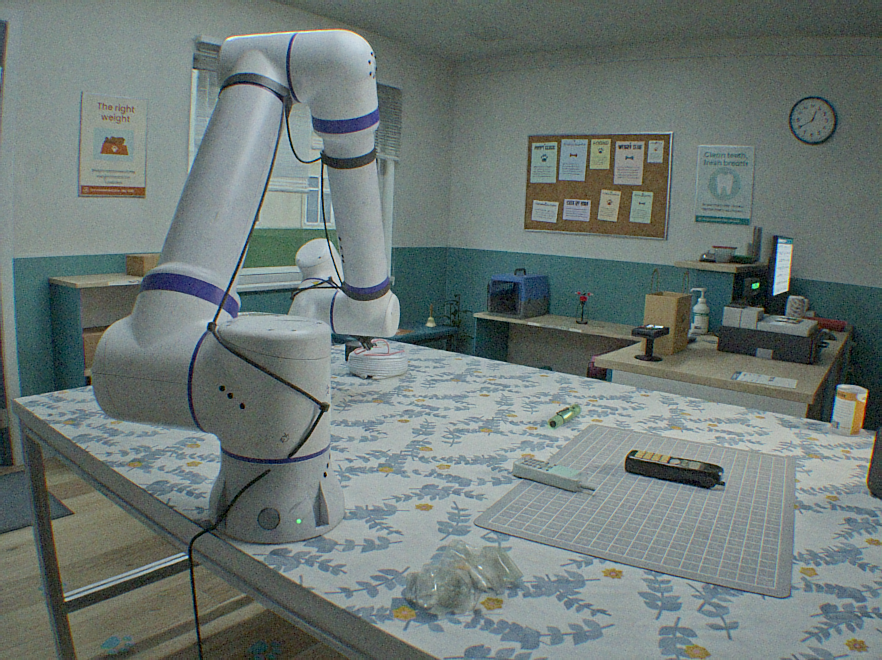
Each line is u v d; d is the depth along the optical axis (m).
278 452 0.848
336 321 1.476
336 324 1.480
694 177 4.115
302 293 1.504
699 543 0.884
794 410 1.868
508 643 0.658
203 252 0.950
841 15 3.063
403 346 2.276
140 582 1.679
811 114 3.584
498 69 4.894
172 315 0.891
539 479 1.101
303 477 0.871
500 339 5.020
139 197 3.219
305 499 0.869
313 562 0.808
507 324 5.073
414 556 0.840
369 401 1.569
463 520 0.953
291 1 3.670
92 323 3.085
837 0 2.865
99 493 2.651
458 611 0.716
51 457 2.990
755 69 3.770
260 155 1.054
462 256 5.317
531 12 3.756
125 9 2.949
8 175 2.636
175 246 0.950
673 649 0.643
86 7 2.782
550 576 0.799
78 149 2.907
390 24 4.145
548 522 0.950
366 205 1.288
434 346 5.430
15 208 2.703
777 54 3.657
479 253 5.213
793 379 2.025
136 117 3.116
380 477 1.104
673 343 2.354
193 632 1.776
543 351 4.932
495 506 1.002
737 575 0.791
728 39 3.843
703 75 3.981
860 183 3.481
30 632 1.643
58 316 2.843
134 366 0.861
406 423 1.411
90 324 3.077
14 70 2.559
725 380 1.994
